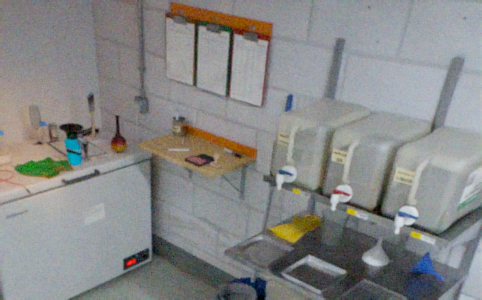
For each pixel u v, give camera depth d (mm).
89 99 3478
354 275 2510
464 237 2346
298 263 2544
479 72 2280
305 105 2829
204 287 3818
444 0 2275
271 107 2968
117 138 3426
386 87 2528
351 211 2375
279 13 2752
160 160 3725
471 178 2170
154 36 3355
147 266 4010
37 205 3105
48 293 3416
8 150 3391
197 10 3052
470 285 2607
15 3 3290
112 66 3705
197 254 3826
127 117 3791
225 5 2945
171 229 3918
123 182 3487
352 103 2658
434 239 2180
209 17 3014
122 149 3451
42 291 3376
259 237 2740
